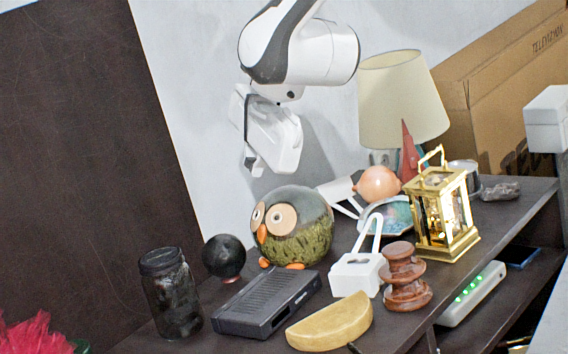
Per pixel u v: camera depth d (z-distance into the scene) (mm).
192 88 1556
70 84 1332
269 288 1326
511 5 2506
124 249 1422
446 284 1260
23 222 1276
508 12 2492
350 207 1633
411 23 2098
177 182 1506
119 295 1416
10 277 1261
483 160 2058
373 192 1555
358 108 1748
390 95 1664
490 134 2081
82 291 1360
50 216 1311
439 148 1327
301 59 1138
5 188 1251
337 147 1892
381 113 1680
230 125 1635
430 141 2110
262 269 1474
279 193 1433
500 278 1488
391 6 2029
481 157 2050
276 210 1410
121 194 1414
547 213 1542
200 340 1292
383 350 1137
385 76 1659
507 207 1453
